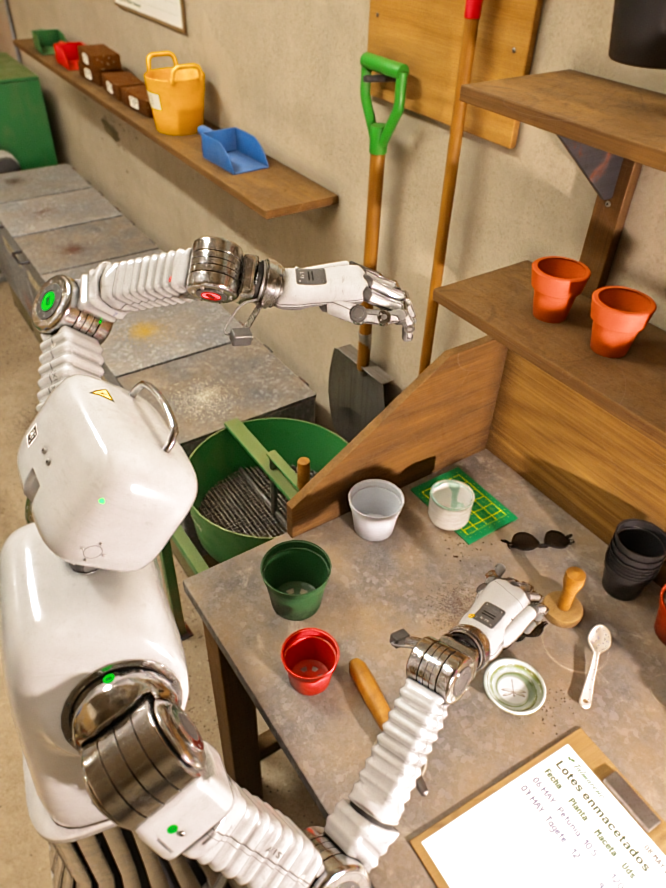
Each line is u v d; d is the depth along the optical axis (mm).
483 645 937
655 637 1183
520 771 996
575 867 902
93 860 960
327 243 1868
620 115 884
